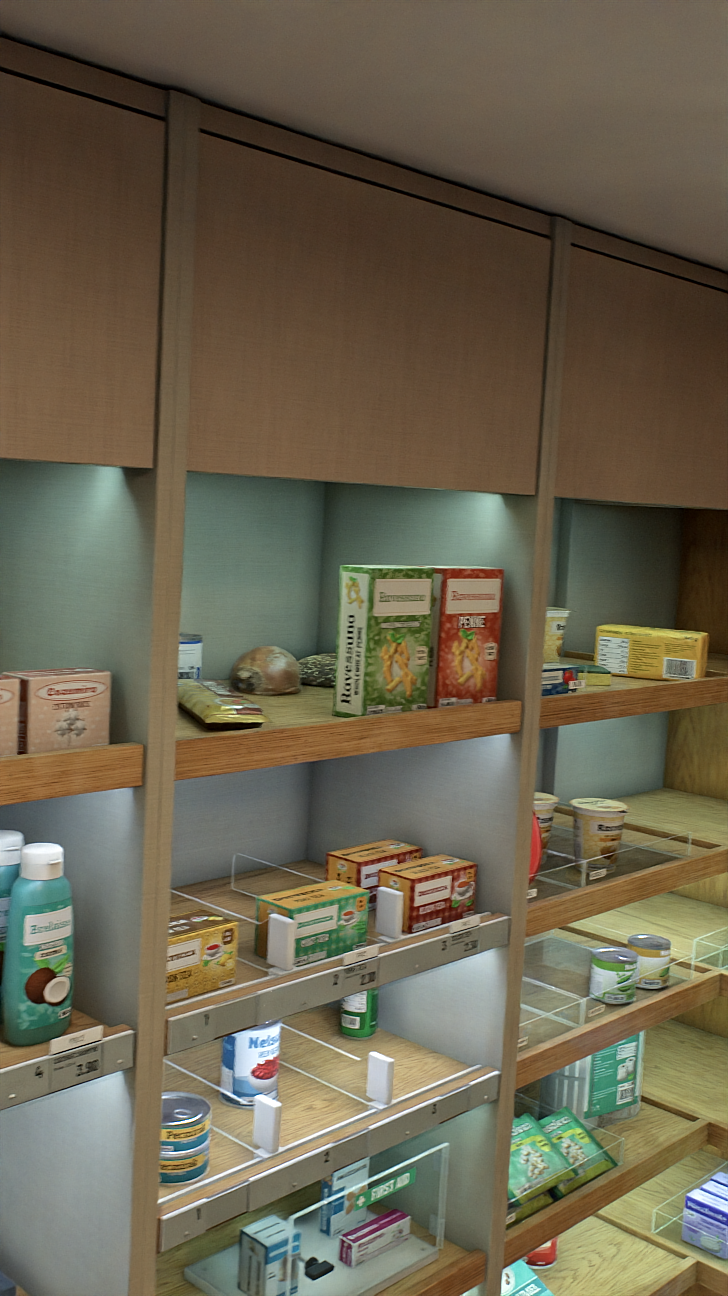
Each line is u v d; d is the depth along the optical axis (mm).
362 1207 1752
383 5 1062
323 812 2097
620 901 2057
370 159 1505
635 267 1900
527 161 1509
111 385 1283
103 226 1257
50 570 1467
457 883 1840
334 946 1673
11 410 1208
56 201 1218
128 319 1288
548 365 1771
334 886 1721
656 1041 2734
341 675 1670
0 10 1118
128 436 1303
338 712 1676
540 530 1798
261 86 1286
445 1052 1940
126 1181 1412
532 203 1712
